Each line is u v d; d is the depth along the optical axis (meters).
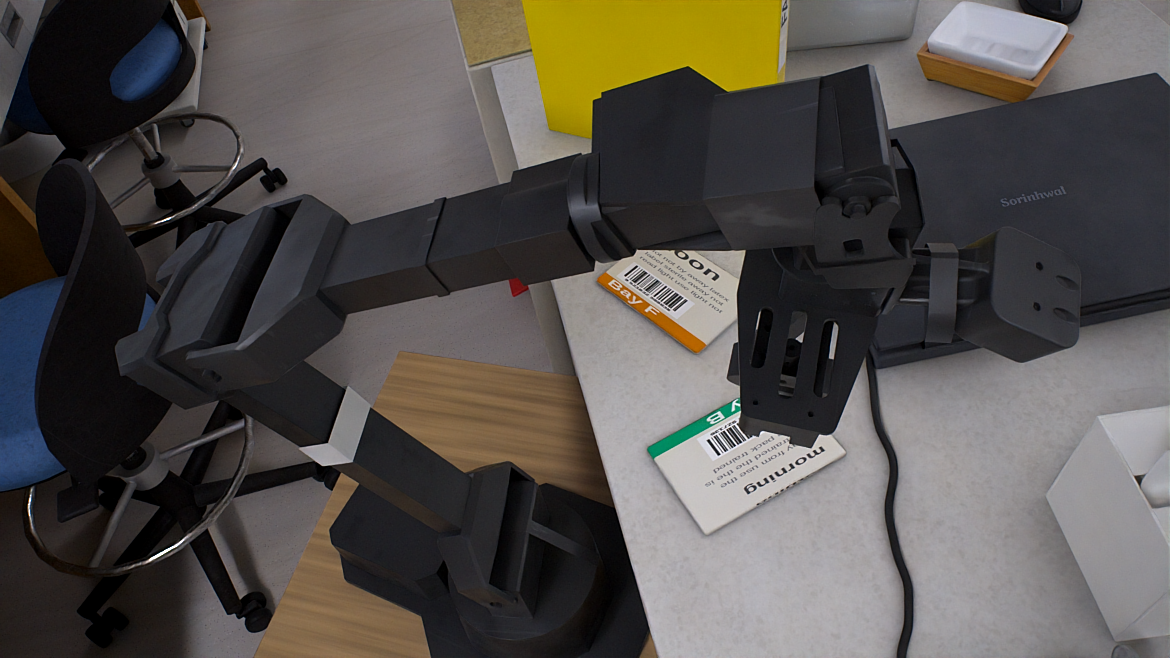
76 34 1.580
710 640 0.584
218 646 1.578
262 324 0.382
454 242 0.364
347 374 1.934
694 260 0.792
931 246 0.372
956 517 0.613
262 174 2.430
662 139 0.325
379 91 2.601
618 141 0.335
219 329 0.398
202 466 1.694
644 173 0.323
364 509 0.767
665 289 0.775
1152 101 0.803
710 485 0.649
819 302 0.391
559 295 0.797
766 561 0.613
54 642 1.629
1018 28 0.882
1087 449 0.545
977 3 0.901
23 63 1.695
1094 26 0.927
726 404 0.693
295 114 2.589
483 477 0.618
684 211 0.327
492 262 0.357
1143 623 0.521
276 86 2.697
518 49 1.046
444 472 0.593
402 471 0.560
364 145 2.446
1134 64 0.881
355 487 0.846
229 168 2.032
